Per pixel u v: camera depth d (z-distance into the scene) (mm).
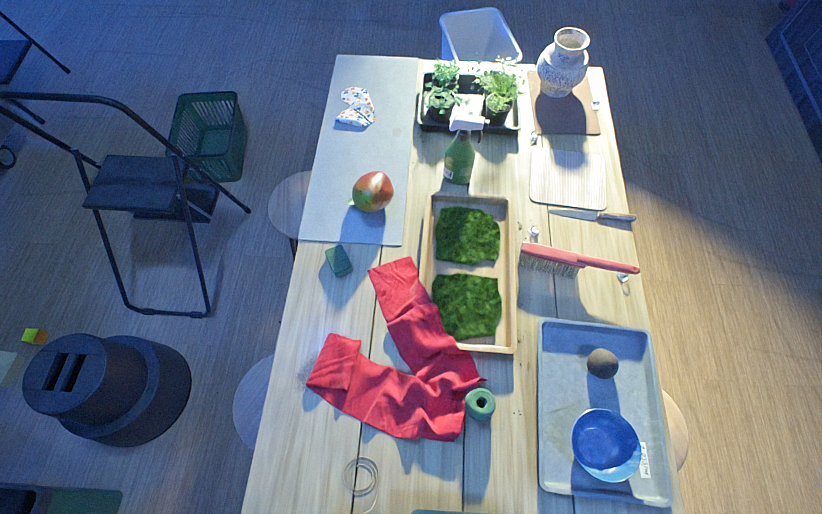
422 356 935
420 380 896
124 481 1523
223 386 1669
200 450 1567
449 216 1082
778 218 1998
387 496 823
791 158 2155
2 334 1766
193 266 1901
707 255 1914
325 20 2652
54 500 1183
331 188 1141
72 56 2516
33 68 2472
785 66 2395
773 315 1787
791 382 1666
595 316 982
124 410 1418
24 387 1274
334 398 902
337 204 1118
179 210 1749
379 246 1066
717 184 2086
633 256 1051
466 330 952
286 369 932
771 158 2156
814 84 2206
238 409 1185
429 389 889
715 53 2502
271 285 1858
